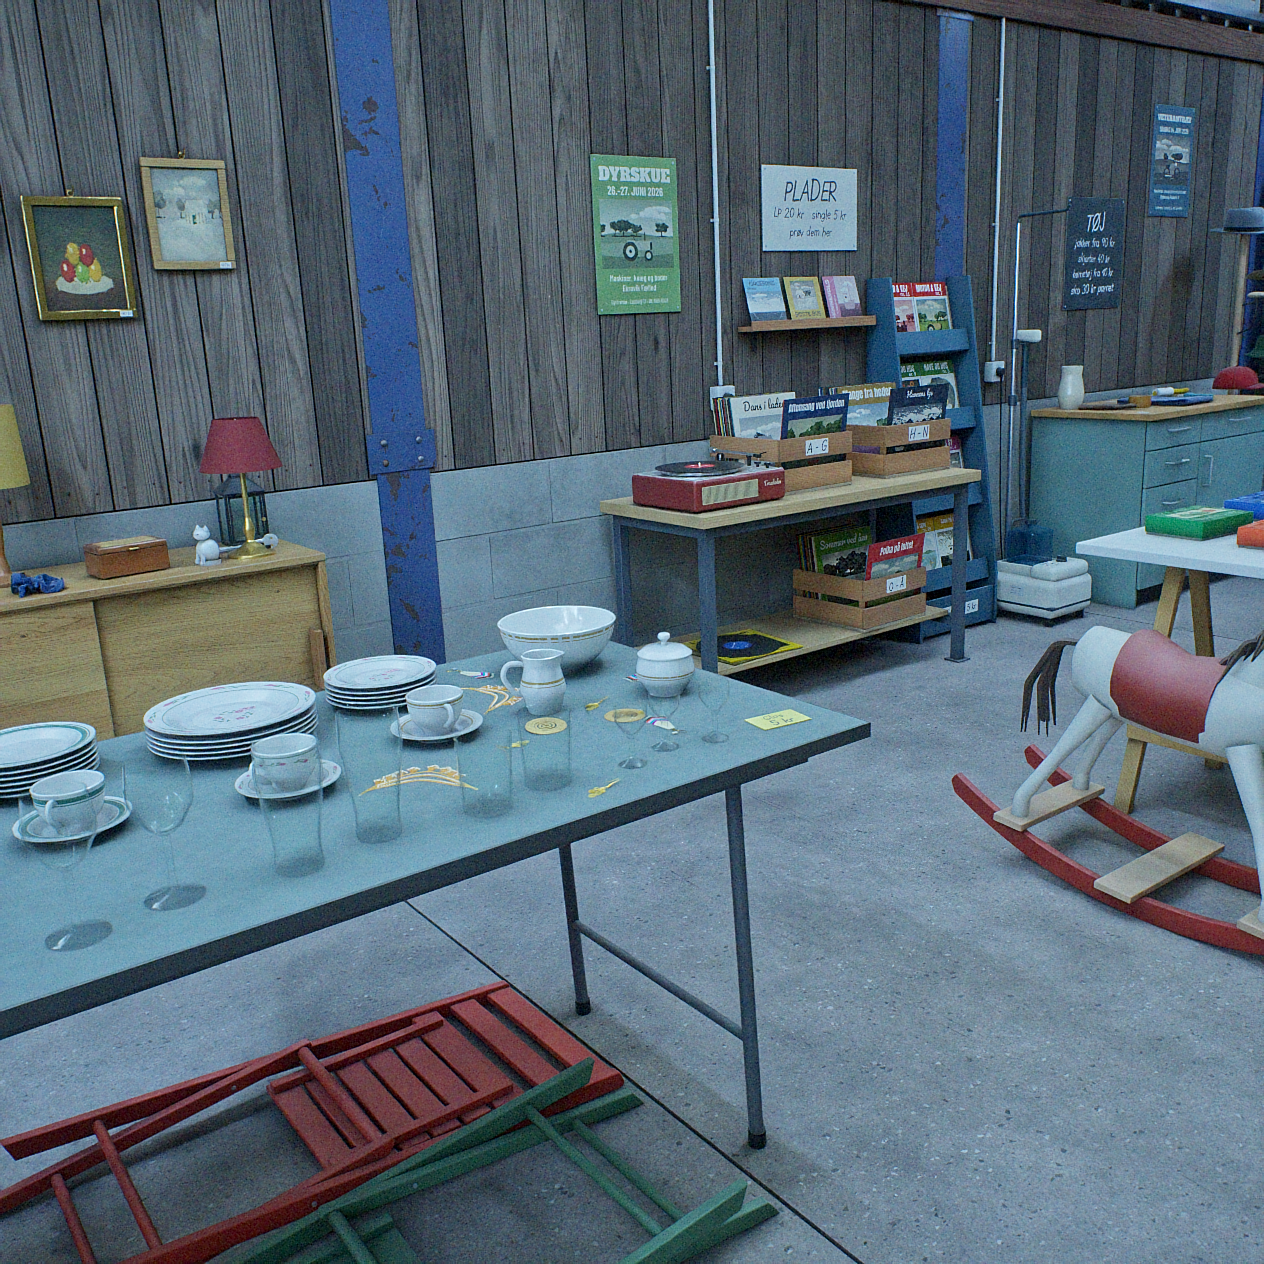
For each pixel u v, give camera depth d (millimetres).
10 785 1577
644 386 4185
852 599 4336
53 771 1639
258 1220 1740
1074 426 5321
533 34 3692
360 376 3556
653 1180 1896
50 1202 1912
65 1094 2187
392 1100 2055
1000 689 4246
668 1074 2162
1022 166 5182
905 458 4354
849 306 4658
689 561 4455
